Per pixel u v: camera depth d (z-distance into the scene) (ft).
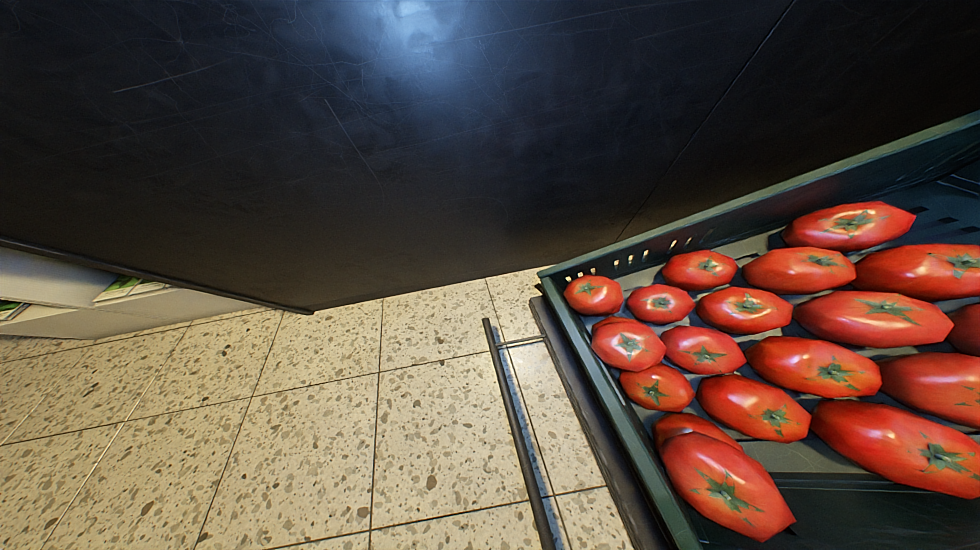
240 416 1.433
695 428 0.585
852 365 0.495
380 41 0.490
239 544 1.069
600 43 0.561
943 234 0.624
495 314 1.653
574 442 1.144
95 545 1.133
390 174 0.796
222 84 0.508
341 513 1.090
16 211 0.684
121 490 1.266
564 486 1.050
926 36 0.687
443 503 1.067
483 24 0.494
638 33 0.557
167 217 0.796
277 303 1.581
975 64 0.808
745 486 0.416
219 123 0.573
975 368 0.422
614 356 0.618
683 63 0.636
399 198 0.904
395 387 1.423
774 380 0.575
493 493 1.066
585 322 0.979
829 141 1.049
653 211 1.343
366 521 1.062
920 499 0.426
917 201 0.649
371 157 0.727
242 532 1.093
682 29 0.565
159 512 1.183
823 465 0.546
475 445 1.188
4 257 1.308
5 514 1.265
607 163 0.930
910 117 0.998
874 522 0.399
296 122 0.601
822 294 0.665
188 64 0.471
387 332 1.673
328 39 0.474
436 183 0.868
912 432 0.430
